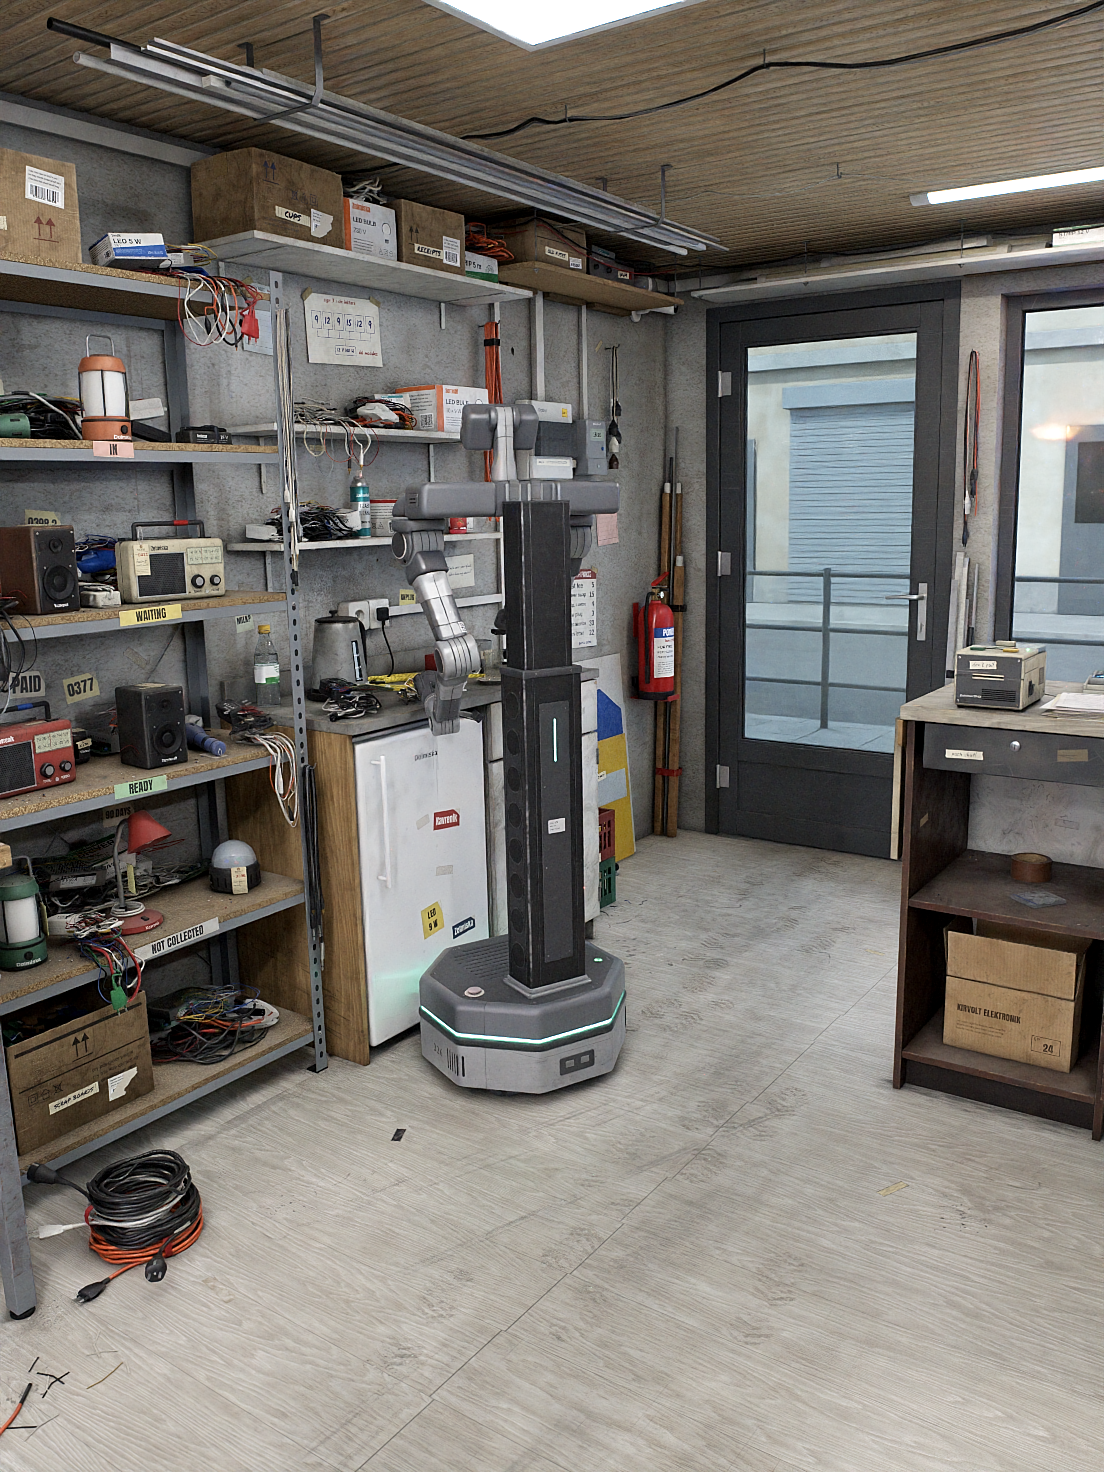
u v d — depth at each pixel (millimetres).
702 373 4770
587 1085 2906
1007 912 2651
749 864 4653
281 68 2424
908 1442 1760
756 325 4609
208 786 3109
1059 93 2633
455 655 2648
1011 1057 2760
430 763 3120
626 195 3527
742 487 4762
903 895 2760
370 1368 1945
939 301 4195
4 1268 2056
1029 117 2812
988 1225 2297
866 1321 2033
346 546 3169
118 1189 2339
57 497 2692
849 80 2566
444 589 2717
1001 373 4154
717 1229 2311
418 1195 2447
